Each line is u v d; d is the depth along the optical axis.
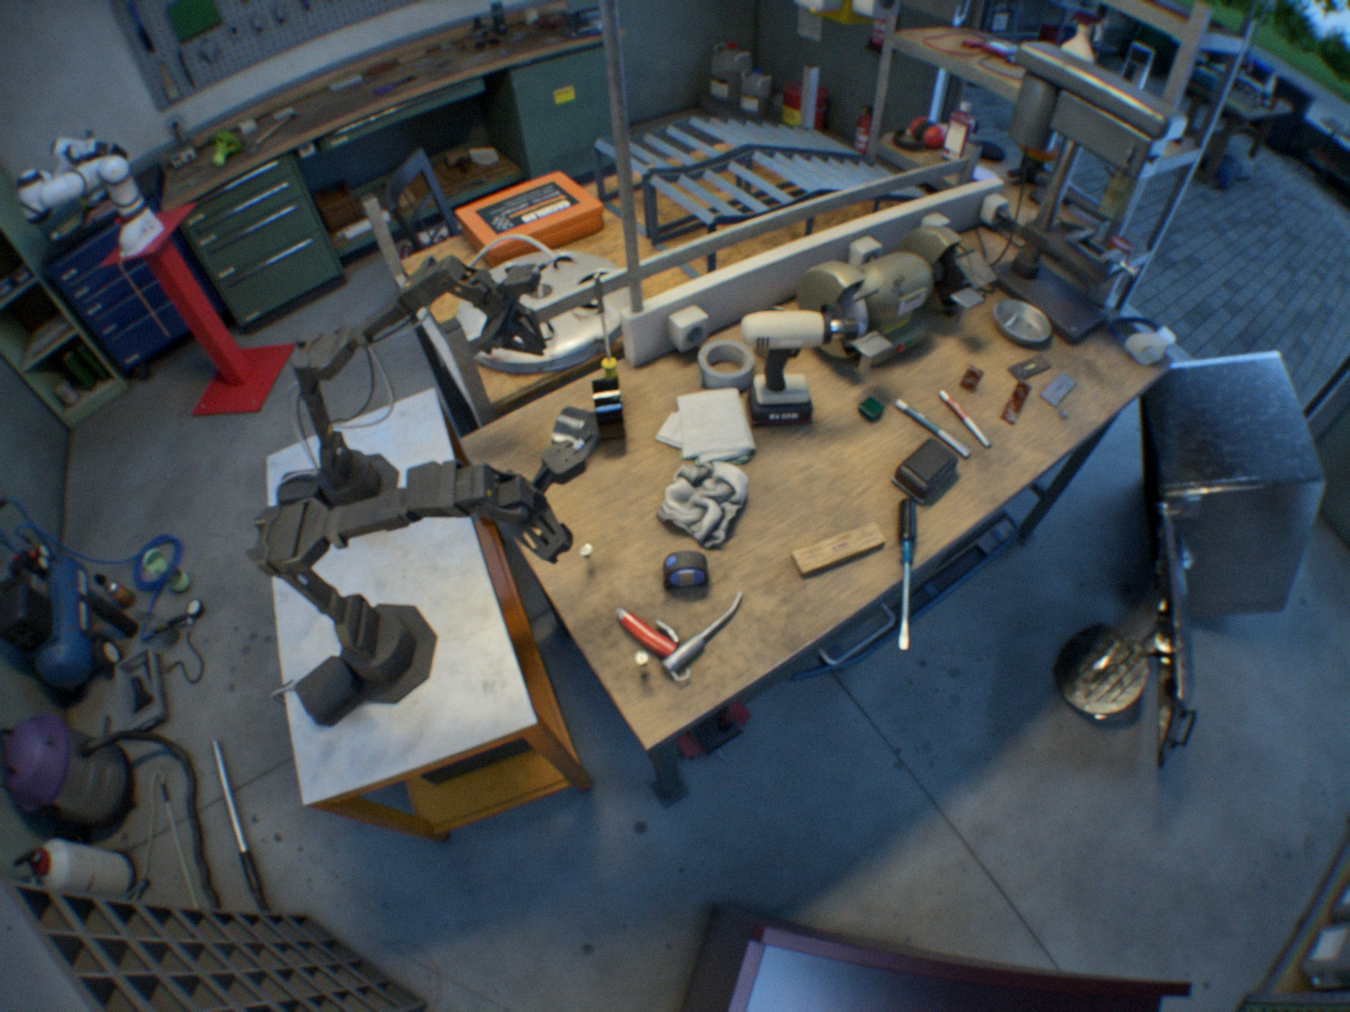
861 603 0.995
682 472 1.112
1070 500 2.111
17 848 1.275
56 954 0.583
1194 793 1.519
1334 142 3.815
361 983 1.335
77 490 2.475
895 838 1.589
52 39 1.560
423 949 1.494
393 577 1.266
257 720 1.856
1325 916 1.123
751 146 1.471
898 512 1.057
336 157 2.975
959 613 1.920
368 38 2.548
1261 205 3.528
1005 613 1.906
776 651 0.963
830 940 0.577
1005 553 2.018
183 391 2.751
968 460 1.128
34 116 1.759
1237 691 1.663
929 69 2.707
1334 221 3.593
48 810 1.333
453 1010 1.405
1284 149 4.285
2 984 0.530
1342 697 1.567
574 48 2.664
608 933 1.513
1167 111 0.813
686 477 1.110
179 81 2.127
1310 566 1.867
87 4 1.557
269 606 2.077
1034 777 1.629
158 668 1.936
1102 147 0.964
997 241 1.508
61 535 2.329
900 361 1.268
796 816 1.647
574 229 1.519
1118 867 1.451
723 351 1.265
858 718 1.776
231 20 2.057
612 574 1.048
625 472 1.153
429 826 1.536
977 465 1.121
